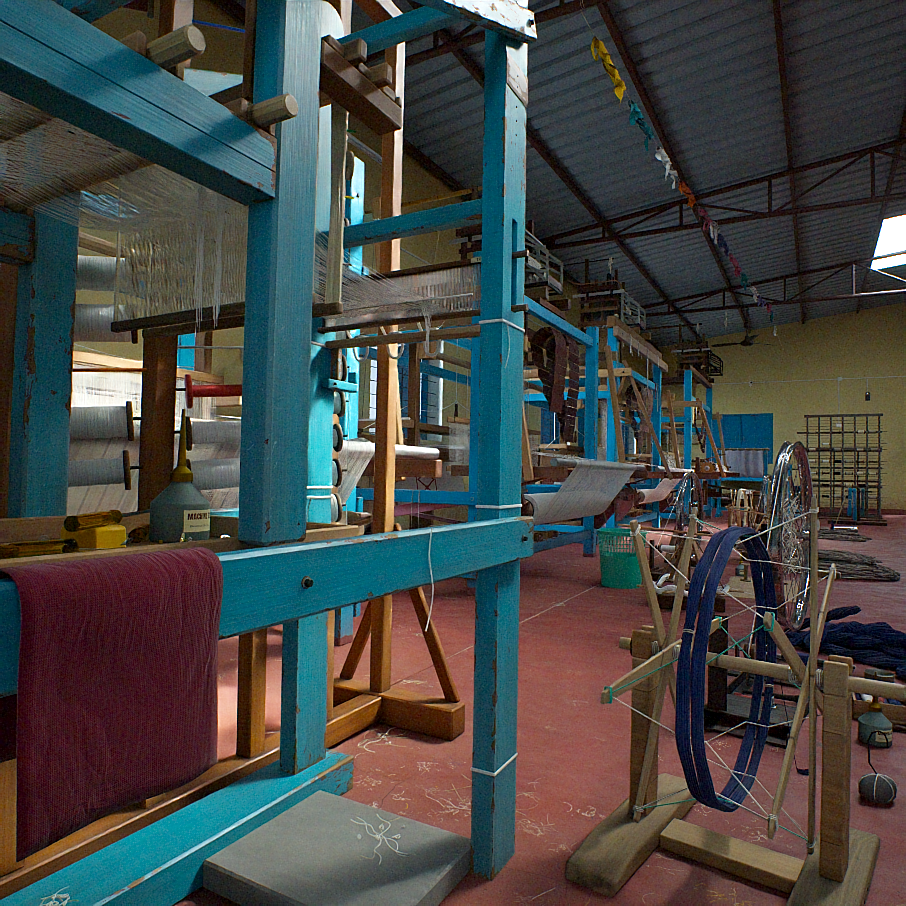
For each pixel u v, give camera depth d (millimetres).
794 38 4807
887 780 1307
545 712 1803
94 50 462
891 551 5981
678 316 12087
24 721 388
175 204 789
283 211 632
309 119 663
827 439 13141
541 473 3420
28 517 817
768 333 13744
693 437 14293
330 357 1342
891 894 1009
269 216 626
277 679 2040
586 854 1070
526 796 1326
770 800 1317
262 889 944
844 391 13025
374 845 1060
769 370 13710
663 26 4566
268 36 637
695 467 8710
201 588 501
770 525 1973
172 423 1156
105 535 754
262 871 982
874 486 10305
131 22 3526
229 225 882
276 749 1367
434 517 4619
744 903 991
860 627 2349
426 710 1632
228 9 4000
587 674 2155
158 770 468
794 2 4446
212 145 556
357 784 1363
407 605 3221
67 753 412
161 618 469
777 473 2041
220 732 1615
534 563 4820
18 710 385
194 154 540
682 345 10226
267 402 619
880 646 2335
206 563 511
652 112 5495
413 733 1640
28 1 421
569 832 1192
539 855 1117
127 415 978
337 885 953
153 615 462
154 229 888
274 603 589
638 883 1041
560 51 4752
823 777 998
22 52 418
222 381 2406
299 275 652
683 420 8689
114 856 965
